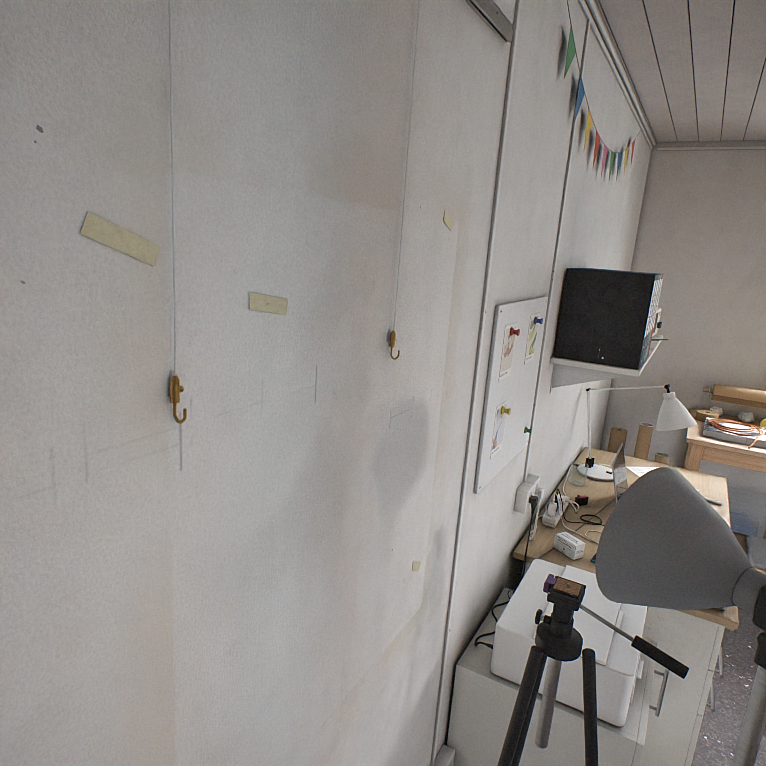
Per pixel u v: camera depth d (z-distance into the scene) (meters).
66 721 0.524
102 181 0.462
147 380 0.535
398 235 0.910
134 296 0.507
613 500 2.546
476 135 1.114
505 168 1.292
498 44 1.129
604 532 0.723
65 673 0.514
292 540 0.799
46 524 0.472
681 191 3.526
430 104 0.926
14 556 0.453
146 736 0.617
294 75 0.636
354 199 0.783
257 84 0.590
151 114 0.490
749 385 3.532
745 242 3.412
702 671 1.816
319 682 0.946
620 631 1.046
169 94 0.501
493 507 1.737
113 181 0.470
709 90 2.421
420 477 1.176
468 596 1.668
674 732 1.894
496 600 2.002
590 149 2.033
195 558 0.635
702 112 2.776
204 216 0.560
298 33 0.629
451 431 1.290
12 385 0.428
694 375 3.670
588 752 1.141
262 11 0.578
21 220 0.413
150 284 0.519
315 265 0.732
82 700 0.535
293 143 0.654
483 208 1.216
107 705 0.563
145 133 0.488
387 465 1.027
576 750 1.507
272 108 0.615
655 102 2.663
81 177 0.446
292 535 0.797
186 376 0.576
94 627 0.533
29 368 0.437
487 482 1.583
